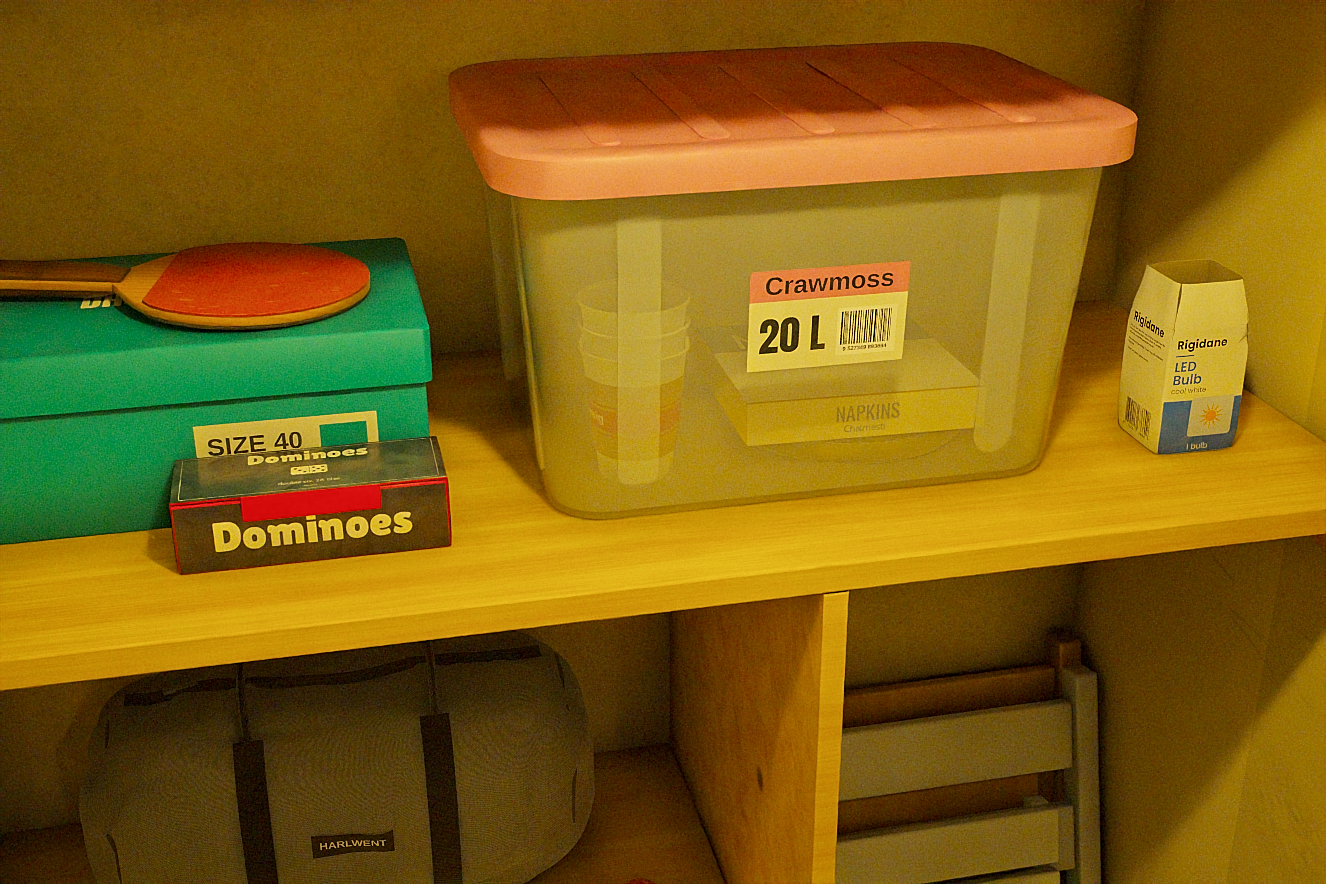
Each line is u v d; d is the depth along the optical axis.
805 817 1.039
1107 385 1.203
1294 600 1.165
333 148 1.189
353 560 0.951
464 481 1.052
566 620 0.919
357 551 0.953
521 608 0.909
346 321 0.985
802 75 1.100
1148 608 1.378
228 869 1.161
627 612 0.926
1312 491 1.034
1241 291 1.053
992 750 1.464
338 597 0.910
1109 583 1.444
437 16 1.169
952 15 1.257
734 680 1.197
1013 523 0.993
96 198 1.165
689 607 0.934
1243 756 1.252
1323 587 1.129
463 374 1.228
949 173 0.923
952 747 1.455
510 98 1.033
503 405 1.171
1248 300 1.186
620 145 0.914
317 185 1.198
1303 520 1.012
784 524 0.993
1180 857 1.364
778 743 1.088
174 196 1.177
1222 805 1.289
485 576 0.933
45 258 1.174
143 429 0.962
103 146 1.152
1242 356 1.068
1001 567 0.974
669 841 1.338
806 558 0.952
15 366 0.925
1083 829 1.488
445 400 1.180
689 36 1.217
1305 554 1.146
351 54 1.166
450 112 1.199
